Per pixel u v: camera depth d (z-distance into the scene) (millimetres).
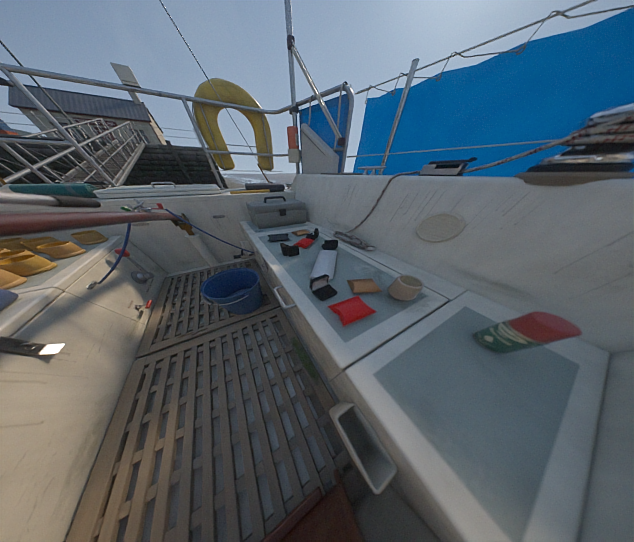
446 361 272
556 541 140
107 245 695
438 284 464
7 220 169
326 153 898
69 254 587
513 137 476
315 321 345
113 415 426
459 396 230
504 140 490
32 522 268
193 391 474
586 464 177
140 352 575
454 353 285
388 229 610
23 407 310
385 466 236
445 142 588
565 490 162
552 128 427
